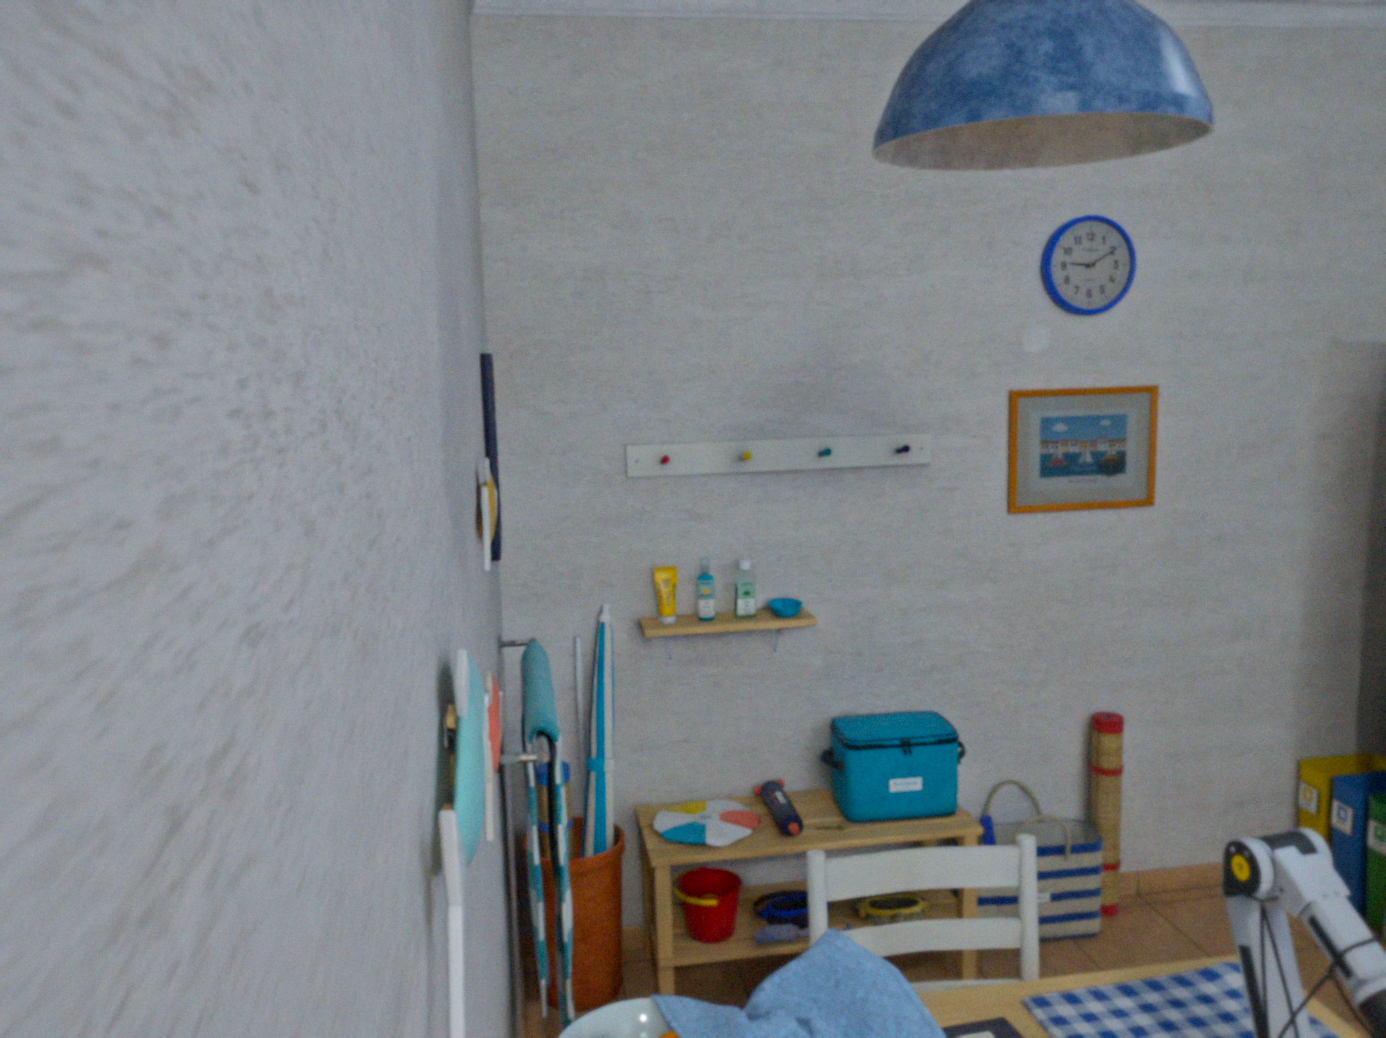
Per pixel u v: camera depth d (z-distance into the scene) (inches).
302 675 10.71
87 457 5.59
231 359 8.60
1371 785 136.35
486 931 46.37
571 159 117.65
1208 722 139.02
